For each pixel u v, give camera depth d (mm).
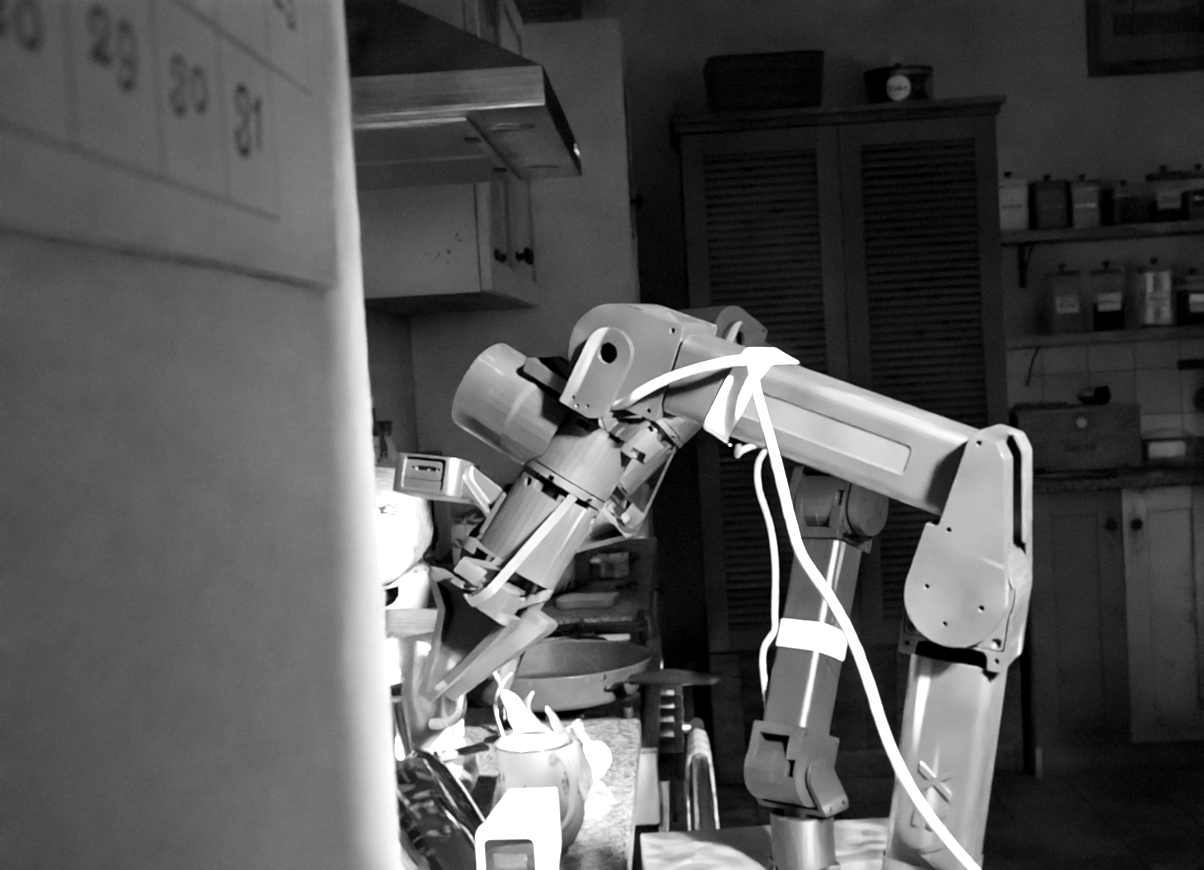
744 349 970
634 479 1383
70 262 225
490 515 1011
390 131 1995
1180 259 5197
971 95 5197
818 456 922
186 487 272
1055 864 4008
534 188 3818
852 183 4762
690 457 5308
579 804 1409
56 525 214
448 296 2917
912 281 4782
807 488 1574
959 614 877
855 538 1563
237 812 291
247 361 315
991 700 896
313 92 370
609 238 3817
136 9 247
